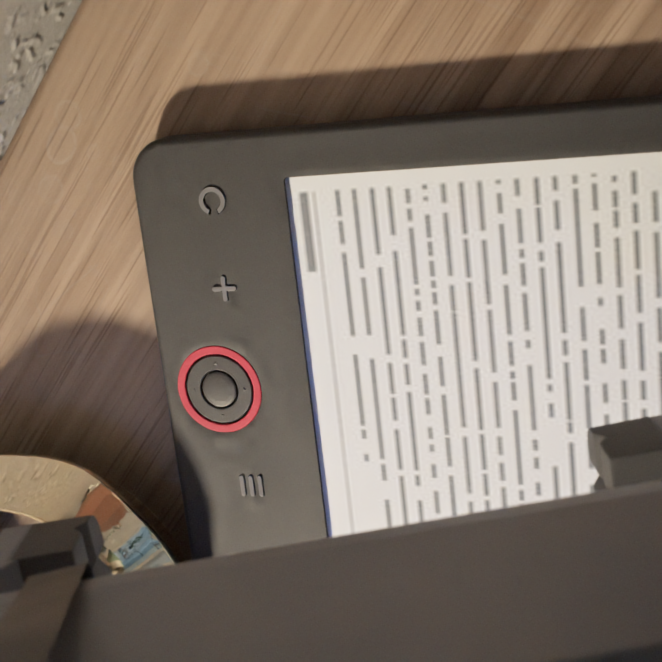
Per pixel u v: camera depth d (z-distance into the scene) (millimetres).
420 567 126
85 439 293
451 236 243
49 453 297
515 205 237
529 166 234
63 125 270
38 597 131
